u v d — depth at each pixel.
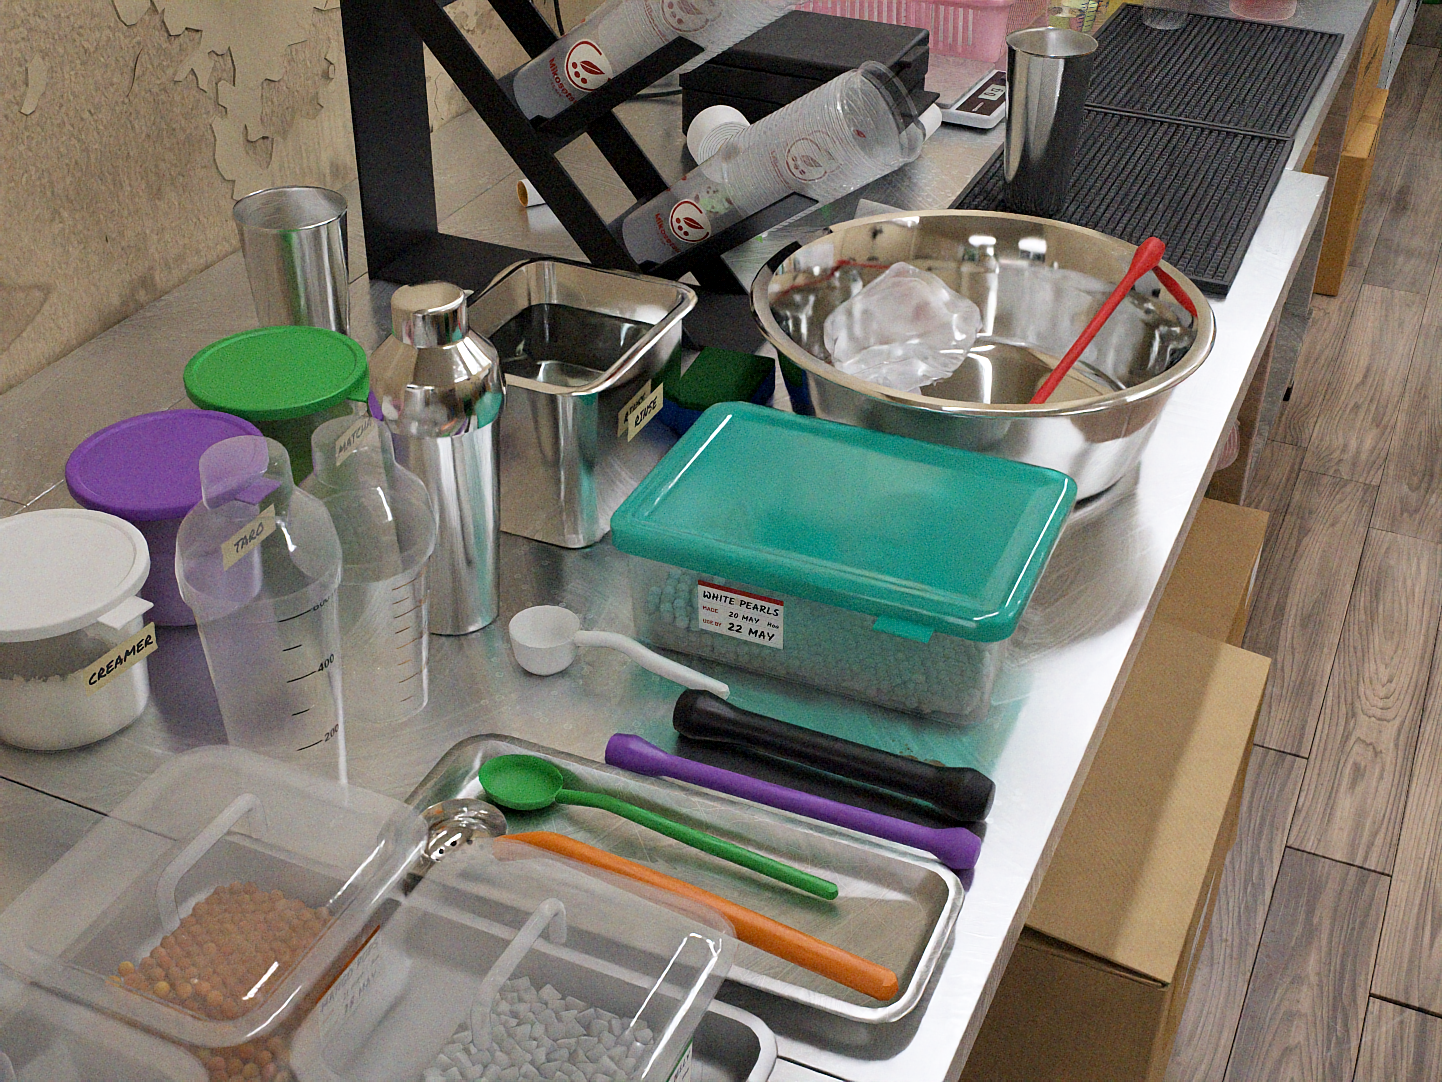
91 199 1.549
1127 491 1.390
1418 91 4.588
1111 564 1.305
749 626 1.163
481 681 1.179
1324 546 2.785
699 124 1.885
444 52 1.527
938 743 1.132
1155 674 1.645
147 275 1.640
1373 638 2.583
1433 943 2.079
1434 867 2.185
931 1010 0.947
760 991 0.957
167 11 1.577
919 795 1.069
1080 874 1.423
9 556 1.104
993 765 1.115
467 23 2.042
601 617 1.241
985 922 1.002
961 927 0.998
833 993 0.955
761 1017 0.942
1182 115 2.070
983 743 1.132
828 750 1.087
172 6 1.582
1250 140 2.016
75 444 1.429
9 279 1.481
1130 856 1.447
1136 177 1.921
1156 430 1.471
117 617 1.061
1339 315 3.474
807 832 1.035
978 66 2.157
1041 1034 1.427
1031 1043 1.437
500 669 1.190
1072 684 1.185
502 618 1.238
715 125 1.861
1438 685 2.492
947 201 1.870
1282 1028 1.969
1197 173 1.937
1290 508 2.877
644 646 1.168
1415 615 2.633
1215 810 1.505
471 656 1.201
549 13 2.208
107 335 1.589
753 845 1.047
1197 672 1.655
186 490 1.172
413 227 1.736
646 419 1.328
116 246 1.592
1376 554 2.769
